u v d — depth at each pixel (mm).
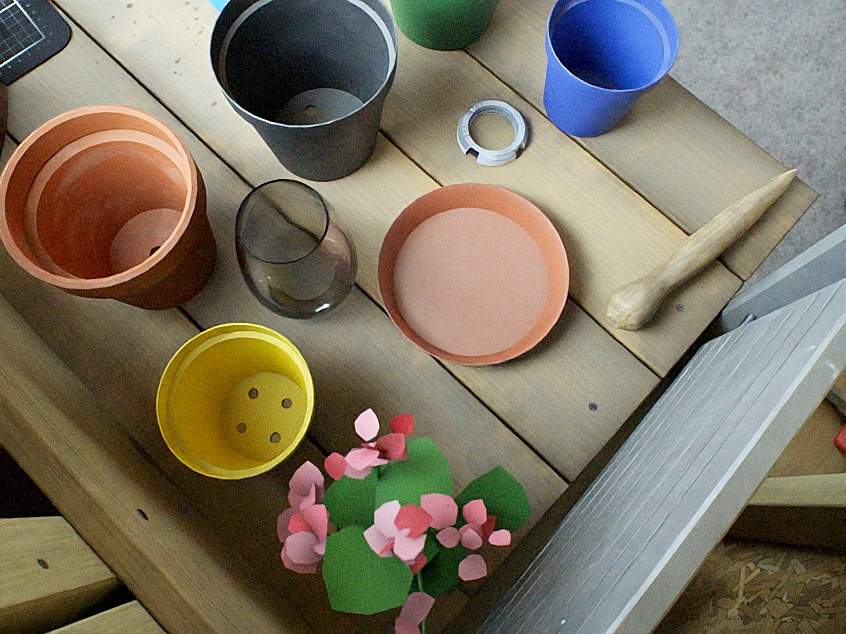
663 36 500
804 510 718
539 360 514
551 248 523
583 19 525
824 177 1504
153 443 492
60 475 340
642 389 510
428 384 507
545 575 419
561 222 543
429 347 503
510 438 498
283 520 332
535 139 561
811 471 843
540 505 487
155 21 584
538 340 493
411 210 522
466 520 331
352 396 504
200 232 436
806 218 1477
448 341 514
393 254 525
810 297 381
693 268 509
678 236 542
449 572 375
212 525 469
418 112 566
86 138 449
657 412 486
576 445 498
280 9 485
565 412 504
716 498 295
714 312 526
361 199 544
